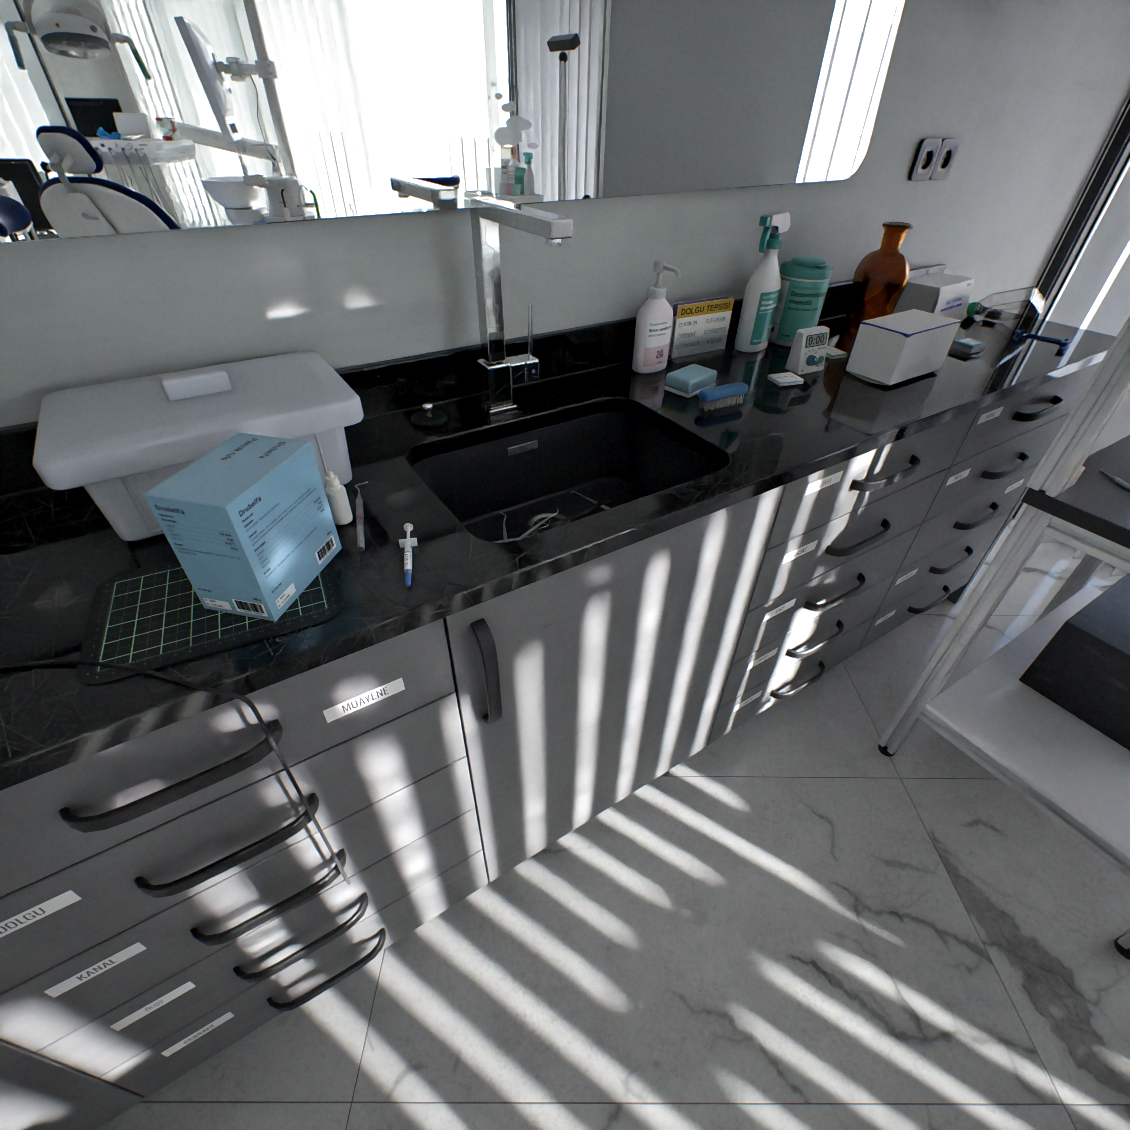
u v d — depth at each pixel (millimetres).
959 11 1201
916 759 1465
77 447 590
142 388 713
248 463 549
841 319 1483
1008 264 1872
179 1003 784
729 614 1049
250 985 856
